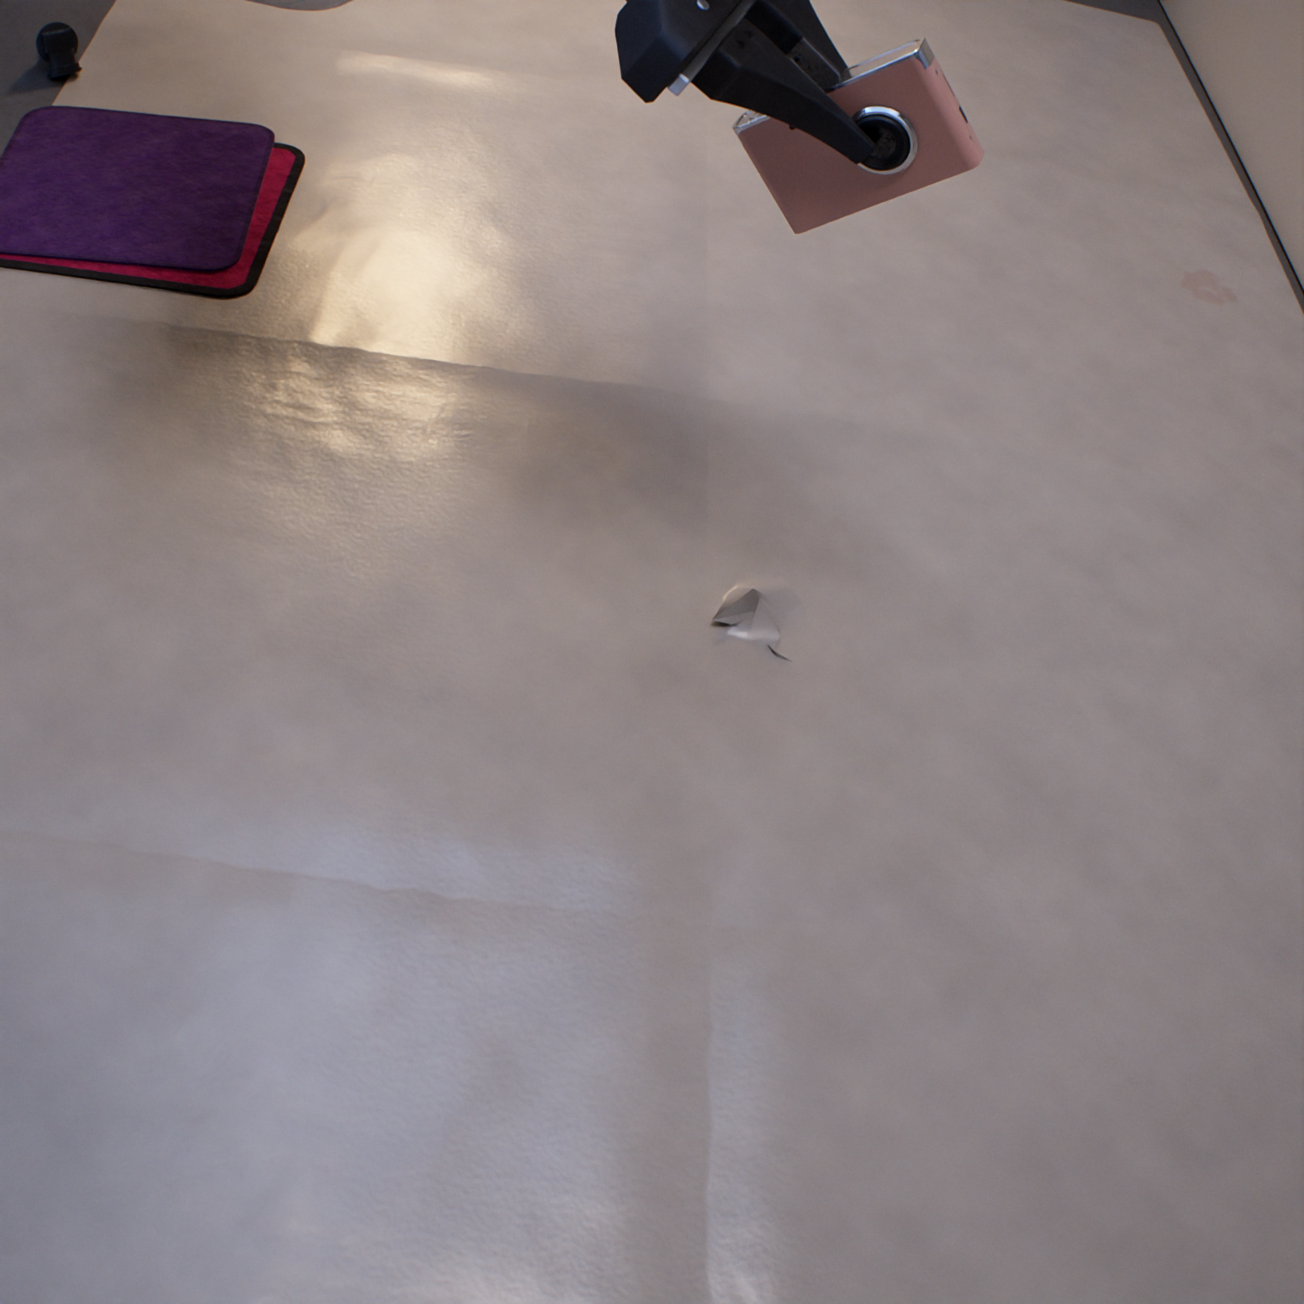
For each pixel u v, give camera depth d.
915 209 1.154
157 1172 0.587
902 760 0.794
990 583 0.893
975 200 1.181
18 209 0.963
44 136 1.022
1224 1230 0.648
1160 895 0.765
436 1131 0.621
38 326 0.897
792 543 0.883
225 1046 0.628
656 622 0.824
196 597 0.783
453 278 0.994
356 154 1.072
